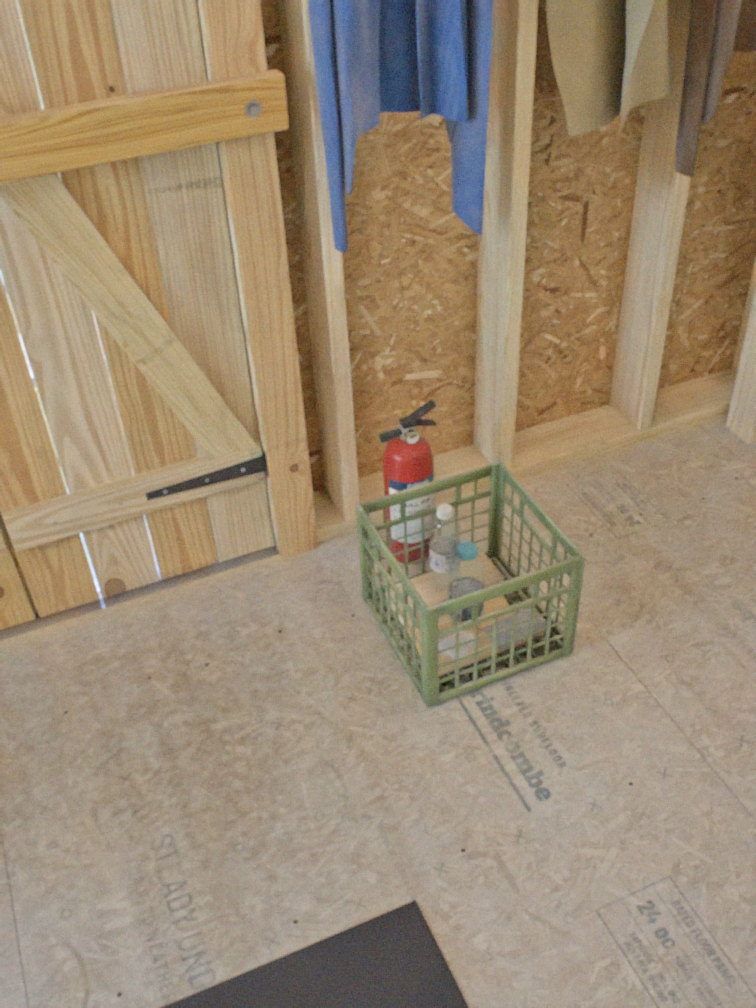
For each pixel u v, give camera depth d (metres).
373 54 1.591
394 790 1.771
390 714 1.904
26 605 2.100
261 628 2.094
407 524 2.147
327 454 2.278
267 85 1.579
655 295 2.289
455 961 1.524
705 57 1.807
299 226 1.968
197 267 1.809
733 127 2.253
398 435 2.043
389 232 2.057
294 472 2.124
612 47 1.795
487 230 2.100
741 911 1.564
